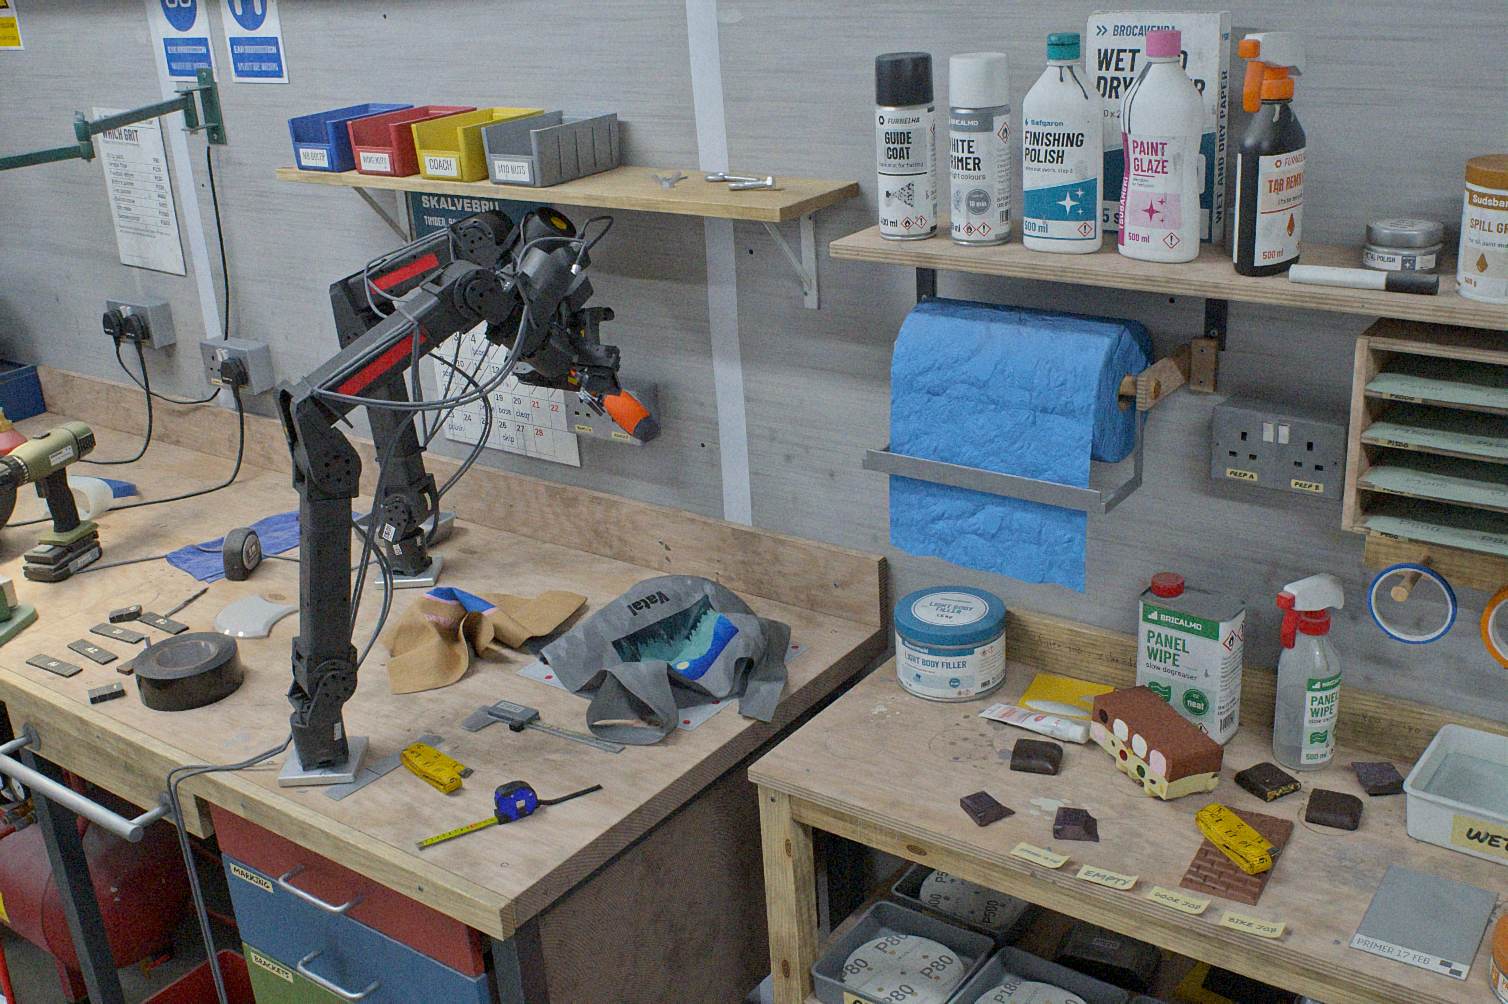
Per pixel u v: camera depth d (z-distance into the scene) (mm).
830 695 2110
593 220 2015
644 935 1929
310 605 1789
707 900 2029
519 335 1754
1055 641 1962
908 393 1760
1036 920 2035
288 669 2125
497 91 2246
